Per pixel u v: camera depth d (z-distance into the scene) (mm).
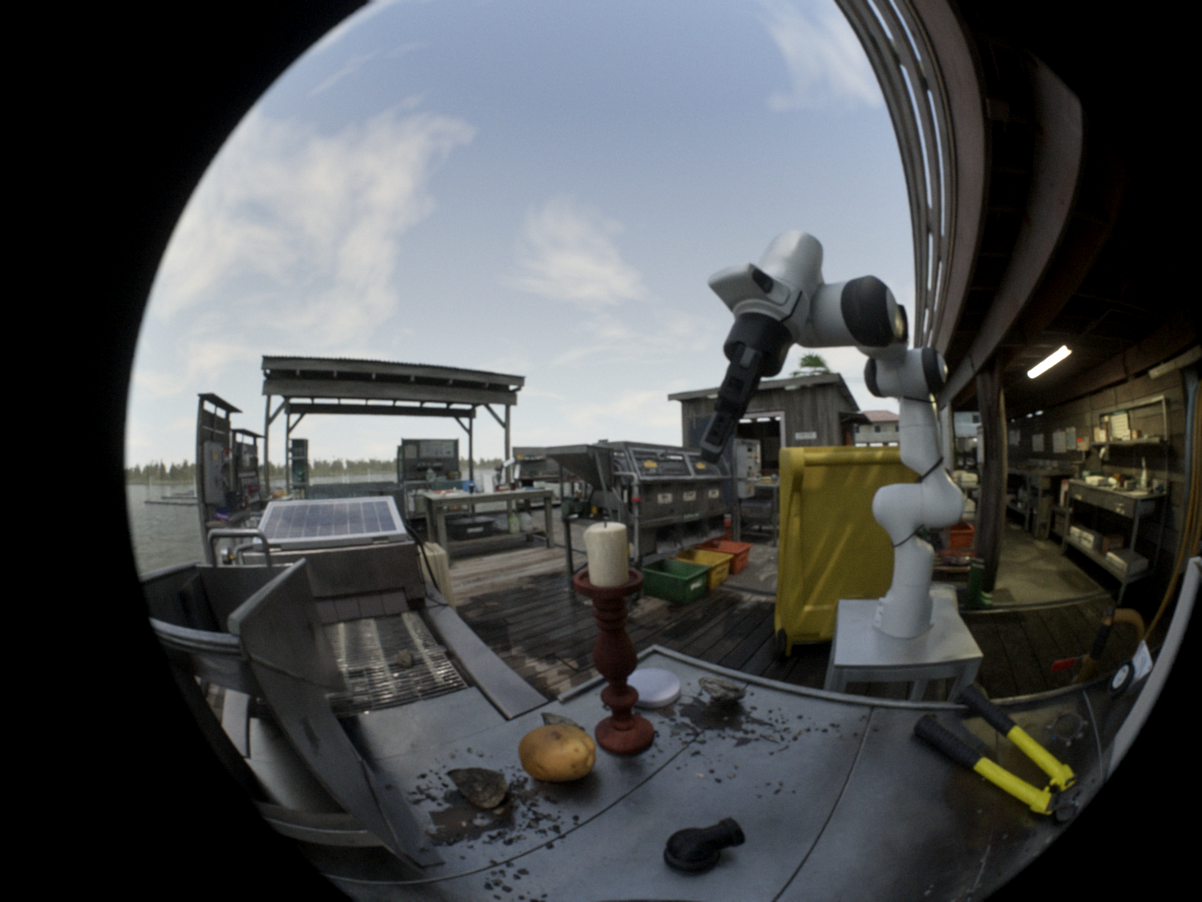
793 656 1837
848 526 1724
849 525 1722
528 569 3700
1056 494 2802
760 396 6989
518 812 178
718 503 3958
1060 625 943
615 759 289
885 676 560
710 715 376
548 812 189
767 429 9877
